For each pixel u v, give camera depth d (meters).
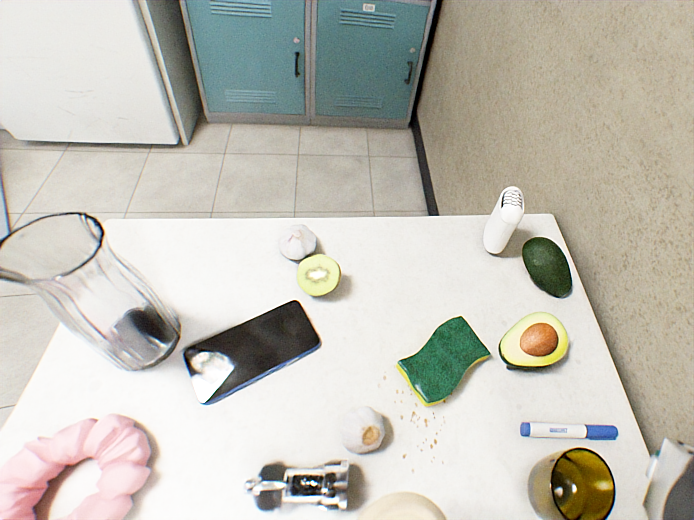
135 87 1.205
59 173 1.246
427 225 0.642
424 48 1.573
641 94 0.532
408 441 0.428
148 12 1.078
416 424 0.443
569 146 0.701
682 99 0.464
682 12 0.457
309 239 0.528
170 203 1.305
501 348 0.494
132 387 0.379
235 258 0.513
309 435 0.403
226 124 1.616
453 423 0.455
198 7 1.221
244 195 1.419
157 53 1.179
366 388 0.455
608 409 0.514
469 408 0.472
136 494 0.328
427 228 0.638
